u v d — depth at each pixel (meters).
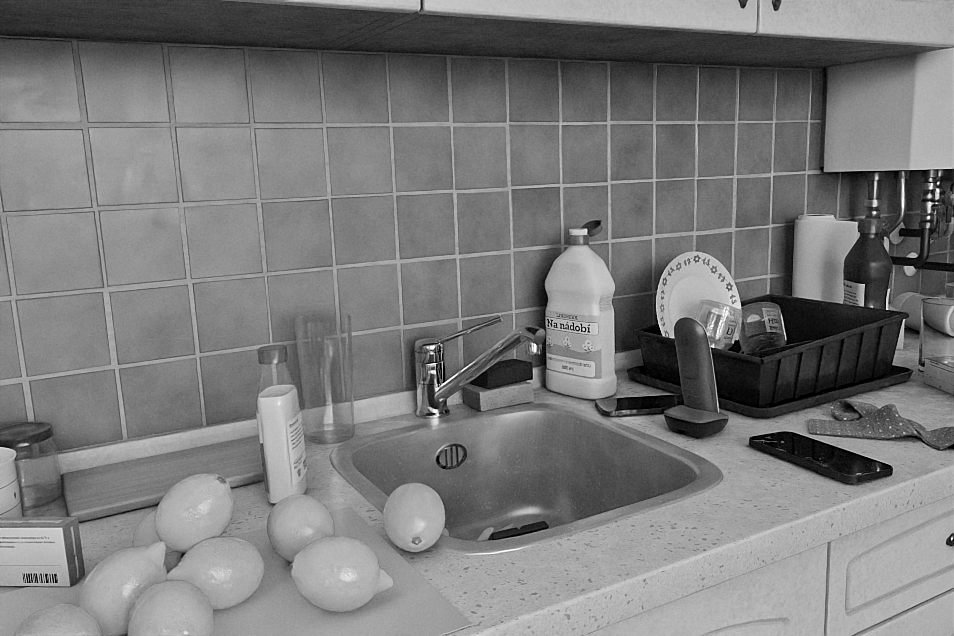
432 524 0.752
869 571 0.920
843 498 0.860
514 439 1.212
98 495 0.909
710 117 1.463
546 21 0.932
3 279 0.952
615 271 1.405
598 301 1.222
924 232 1.652
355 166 1.145
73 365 1.002
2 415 0.972
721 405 1.178
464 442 1.174
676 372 1.288
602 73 1.331
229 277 1.081
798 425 1.099
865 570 0.915
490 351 1.080
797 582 0.857
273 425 0.875
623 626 0.739
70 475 0.975
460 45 1.106
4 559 0.732
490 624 0.646
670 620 0.769
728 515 0.828
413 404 1.227
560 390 1.287
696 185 1.470
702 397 1.065
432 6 0.847
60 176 0.966
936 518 0.978
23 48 0.929
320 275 1.142
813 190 1.627
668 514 0.836
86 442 1.022
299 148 1.101
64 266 0.981
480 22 0.939
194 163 1.038
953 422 1.089
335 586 0.642
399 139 1.172
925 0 1.249
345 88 1.121
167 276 1.041
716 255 1.520
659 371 1.324
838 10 1.151
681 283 1.350
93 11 0.806
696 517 0.826
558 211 1.328
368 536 0.808
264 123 1.075
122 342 1.026
